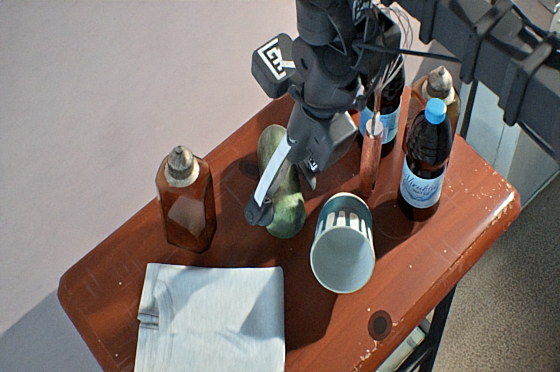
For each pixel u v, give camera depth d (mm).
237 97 1147
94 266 1034
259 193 969
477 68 732
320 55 788
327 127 840
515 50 703
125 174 1068
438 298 1026
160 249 1046
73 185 1009
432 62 1522
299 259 1039
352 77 787
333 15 754
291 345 978
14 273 1024
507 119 720
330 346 978
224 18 1031
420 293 1014
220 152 1125
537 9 1391
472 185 1097
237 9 1039
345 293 1014
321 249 1014
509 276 1872
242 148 1129
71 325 1177
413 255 1041
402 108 1165
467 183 1098
